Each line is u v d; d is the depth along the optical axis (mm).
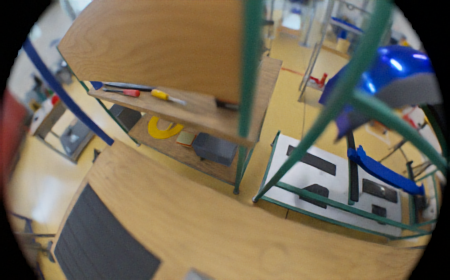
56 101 903
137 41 242
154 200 332
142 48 259
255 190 1167
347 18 4110
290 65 2441
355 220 744
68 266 184
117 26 209
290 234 271
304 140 316
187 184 354
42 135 832
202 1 139
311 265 222
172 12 165
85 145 1581
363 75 129
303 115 1625
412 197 406
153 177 368
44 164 1436
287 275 219
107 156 416
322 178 974
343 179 945
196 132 1220
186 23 180
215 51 215
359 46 107
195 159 1075
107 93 643
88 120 322
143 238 277
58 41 3074
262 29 157
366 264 179
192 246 271
